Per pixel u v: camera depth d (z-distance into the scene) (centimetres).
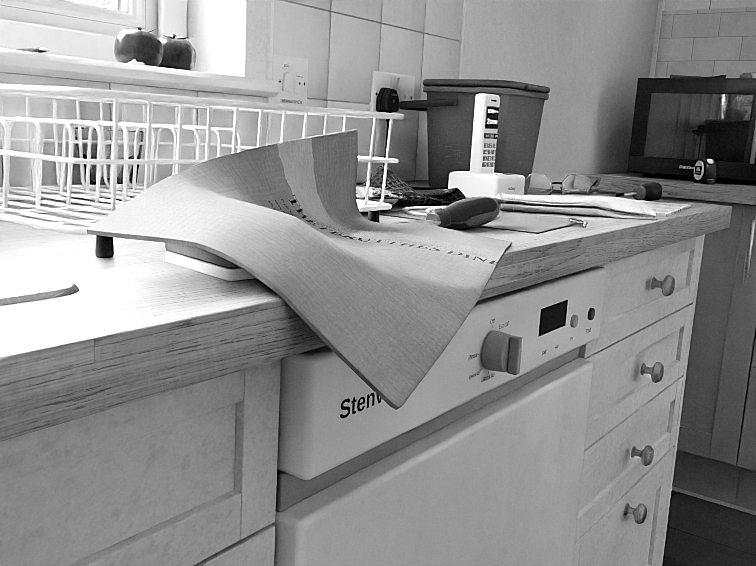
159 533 50.8
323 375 58.6
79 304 46.5
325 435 60.0
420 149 169.2
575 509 110.1
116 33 123.8
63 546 46.1
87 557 47.5
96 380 40.3
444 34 169.8
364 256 61.1
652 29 274.9
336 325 51.8
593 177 231.9
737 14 260.9
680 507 229.3
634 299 125.3
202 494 54.5
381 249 67.6
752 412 218.5
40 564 45.1
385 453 72.2
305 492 63.4
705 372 225.1
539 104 154.3
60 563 46.1
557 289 92.0
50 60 96.2
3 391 36.4
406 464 71.6
